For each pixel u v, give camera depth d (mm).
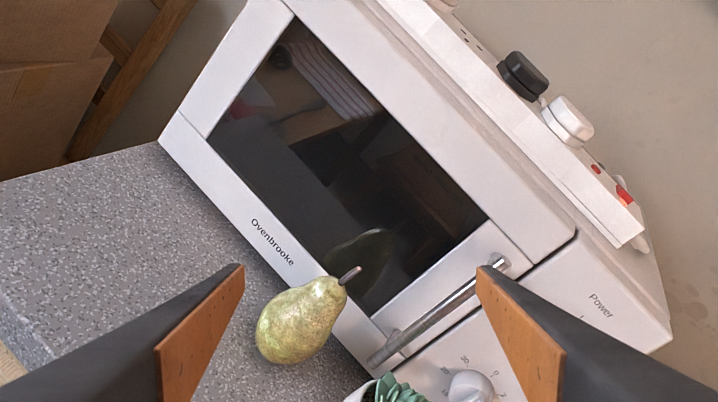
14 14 694
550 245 445
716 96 751
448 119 448
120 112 1191
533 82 483
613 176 739
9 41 722
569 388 91
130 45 1126
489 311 144
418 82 448
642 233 572
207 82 530
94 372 81
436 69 484
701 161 781
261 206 549
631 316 436
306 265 548
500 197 450
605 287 437
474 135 443
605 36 783
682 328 859
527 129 487
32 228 434
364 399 478
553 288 455
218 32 1034
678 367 880
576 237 444
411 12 497
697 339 855
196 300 121
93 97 1061
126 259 474
